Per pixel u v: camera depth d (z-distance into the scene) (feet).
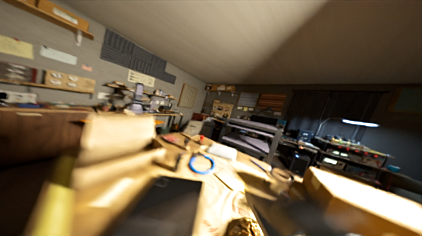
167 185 0.801
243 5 2.431
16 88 3.113
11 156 2.545
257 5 2.377
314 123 5.909
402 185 3.552
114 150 1.124
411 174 4.178
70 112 3.100
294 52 3.748
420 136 4.155
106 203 0.632
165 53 5.681
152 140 1.465
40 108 2.753
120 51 4.734
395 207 0.748
